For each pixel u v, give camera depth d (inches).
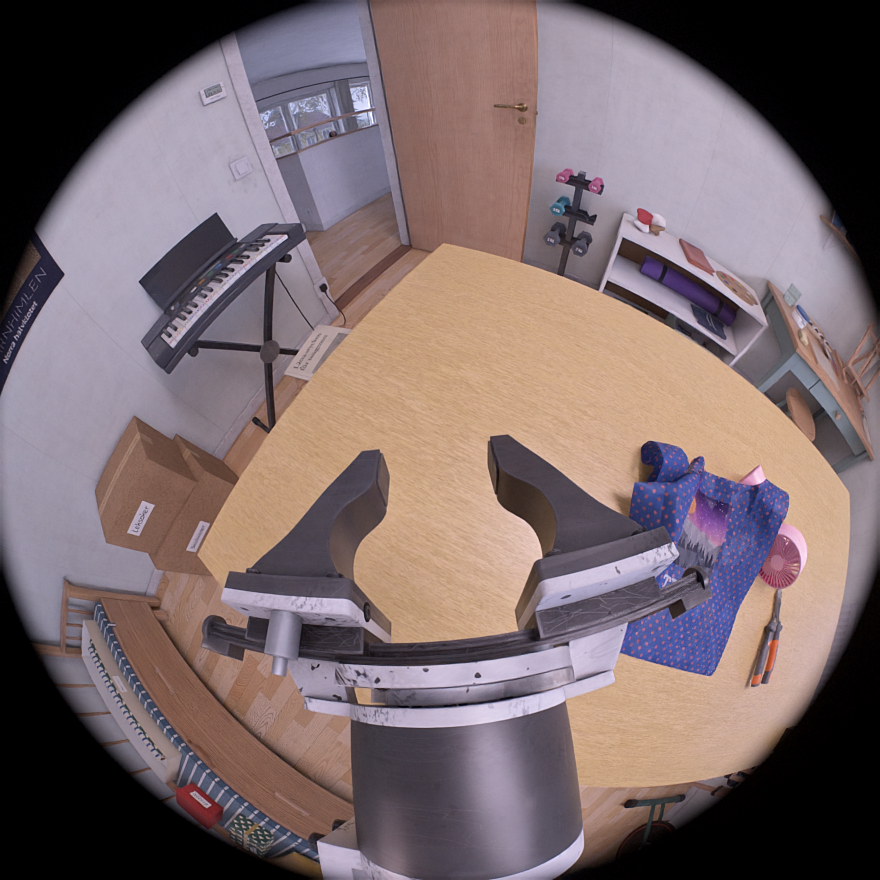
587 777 6.75
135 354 25.82
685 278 39.41
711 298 37.65
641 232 35.64
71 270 9.68
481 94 26.18
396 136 41.74
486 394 16.65
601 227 45.95
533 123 28.30
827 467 10.85
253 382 51.32
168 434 36.75
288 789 16.41
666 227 36.18
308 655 2.54
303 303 53.20
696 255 32.28
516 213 48.39
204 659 33.27
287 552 3.30
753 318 30.63
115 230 13.19
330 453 15.89
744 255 27.23
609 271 43.22
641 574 2.44
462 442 15.57
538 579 2.49
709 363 16.67
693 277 40.13
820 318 18.60
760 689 5.59
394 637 11.76
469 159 41.46
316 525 3.66
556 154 36.24
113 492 22.44
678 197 28.94
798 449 12.52
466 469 14.95
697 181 23.19
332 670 2.43
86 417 20.19
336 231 85.77
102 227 10.94
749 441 13.71
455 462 15.14
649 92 13.11
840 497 8.98
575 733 8.51
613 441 14.87
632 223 37.14
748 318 32.51
